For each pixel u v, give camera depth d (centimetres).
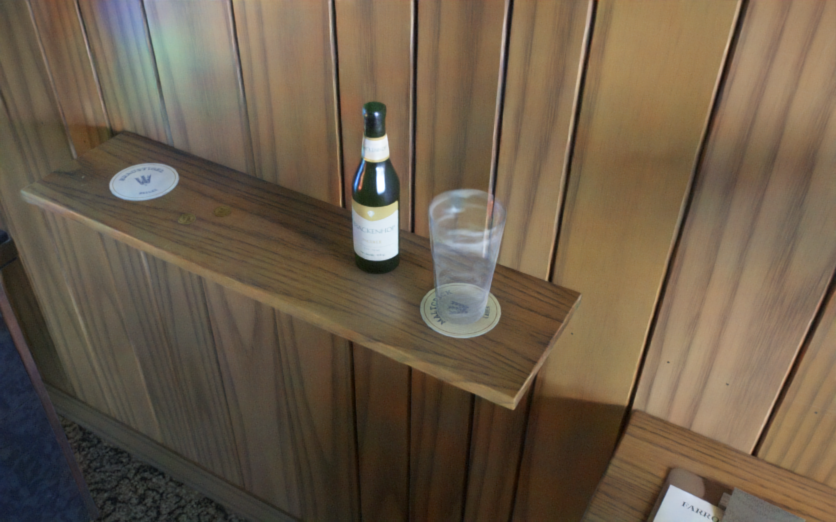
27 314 193.5
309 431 156.4
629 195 89.9
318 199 116.1
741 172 81.7
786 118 76.4
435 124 98.0
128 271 156.8
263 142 115.7
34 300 186.8
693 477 98.4
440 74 93.5
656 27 77.7
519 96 89.8
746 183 82.1
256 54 106.6
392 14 92.2
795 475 99.3
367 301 99.0
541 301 99.7
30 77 136.2
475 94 92.6
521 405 119.7
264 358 149.4
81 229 156.8
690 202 86.7
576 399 113.0
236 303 143.6
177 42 113.0
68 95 133.6
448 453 136.5
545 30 83.7
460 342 93.8
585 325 104.3
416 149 101.8
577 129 88.6
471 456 133.6
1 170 159.7
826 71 72.2
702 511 94.5
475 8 86.4
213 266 103.7
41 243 168.8
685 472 99.0
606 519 93.9
